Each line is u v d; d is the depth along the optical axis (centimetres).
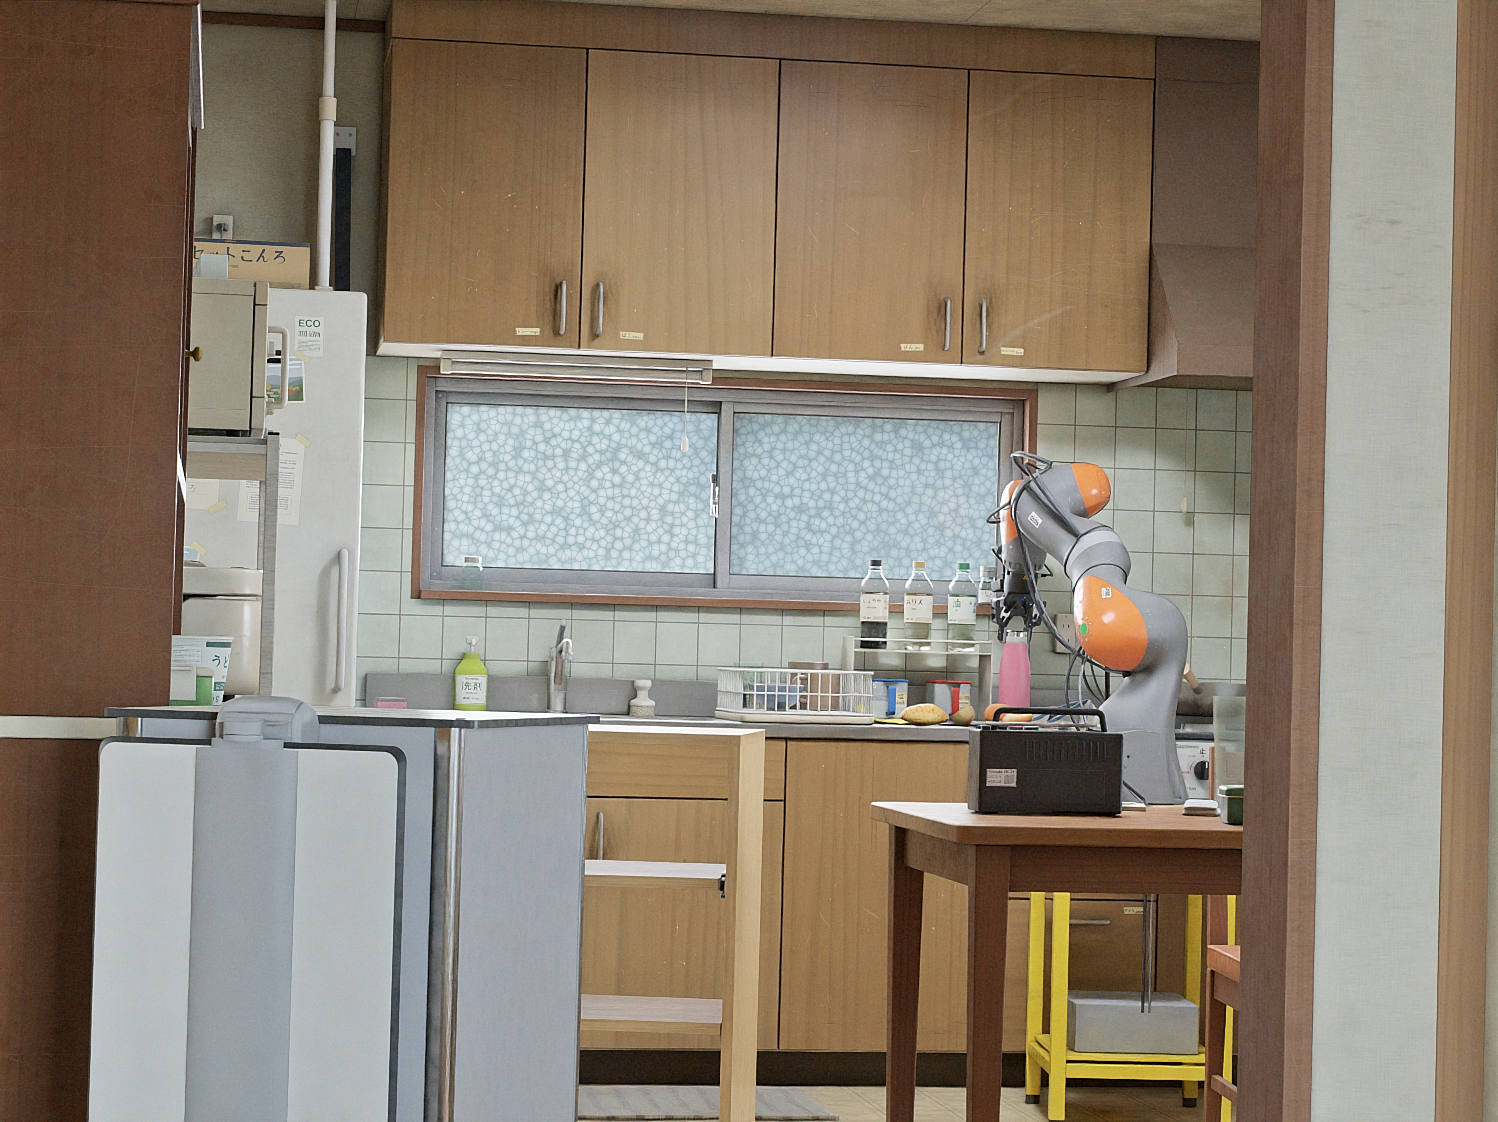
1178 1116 708.6
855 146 762.0
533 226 750.1
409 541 780.4
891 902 580.3
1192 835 518.7
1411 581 248.0
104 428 425.6
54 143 425.5
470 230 747.9
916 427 807.4
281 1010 349.4
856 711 758.5
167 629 426.2
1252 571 256.2
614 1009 601.9
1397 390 248.2
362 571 778.5
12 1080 421.8
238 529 705.6
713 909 734.4
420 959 357.1
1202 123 774.8
